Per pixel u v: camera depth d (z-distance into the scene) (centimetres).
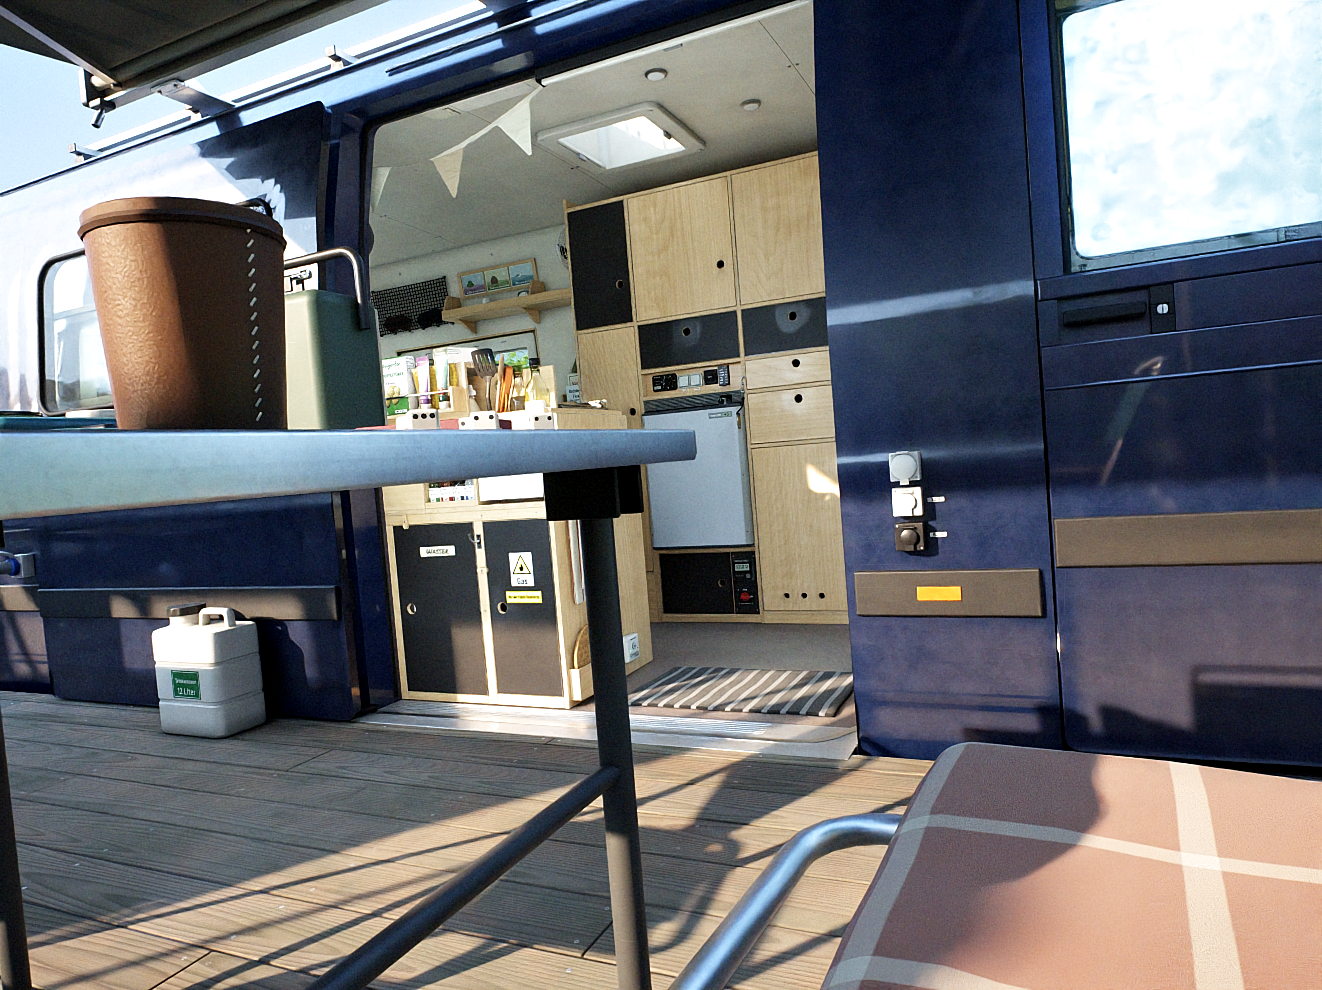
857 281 182.3
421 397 244.3
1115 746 167.2
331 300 65.6
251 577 251.1
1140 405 161.3
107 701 285.9
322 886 143.2
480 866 46.5
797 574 326.0
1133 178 166.7
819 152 186.2
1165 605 161.9
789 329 320.6
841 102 184.2
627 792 60.9
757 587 333.2
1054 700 171.4
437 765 198.7
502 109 278.4
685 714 222.8
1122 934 25.4
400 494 256.3
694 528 339.4
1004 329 170.2
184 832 171.0
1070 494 167.4
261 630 251.0
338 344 65.9
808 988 105.8
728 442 330.8
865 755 189.5
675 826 155.5
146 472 23.9
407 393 246.5
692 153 334.1
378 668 253.4
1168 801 33.4
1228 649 158.1
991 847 31.1
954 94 174.2
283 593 244.0
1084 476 166.2
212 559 257.7
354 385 67.2
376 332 70.0
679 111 293.9
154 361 31.1
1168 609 161.7
